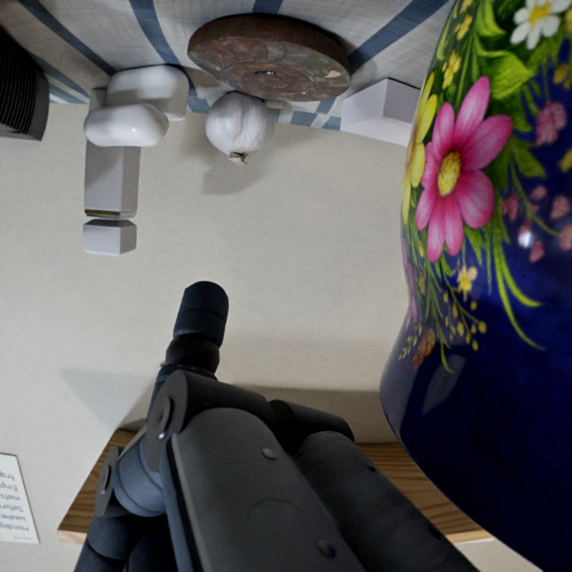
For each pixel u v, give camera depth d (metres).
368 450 0.407
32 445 0.378
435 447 0.056
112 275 0.346
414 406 0.063
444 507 0.317
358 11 0.107
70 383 0.366
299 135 0.337
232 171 0.338
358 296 0.379
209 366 0.101
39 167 0.315
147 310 0.358
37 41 0.142
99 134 0.170
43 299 0.343
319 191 0.351
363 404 0.410
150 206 0.336
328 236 0.362
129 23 0.128
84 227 0.235
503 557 0.525
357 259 0.370
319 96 0.173
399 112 0.167
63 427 0.377
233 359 0.380
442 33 0.061
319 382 0.397
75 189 0.324
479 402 0.050
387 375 0.080
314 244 0.362
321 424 0.065
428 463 0.056
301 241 0.360
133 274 0.349
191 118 0.323
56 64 0.174
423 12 0.101
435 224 0.056
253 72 0.148
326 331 0.384
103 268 0.344
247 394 0.059
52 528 0.409
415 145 0.064
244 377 0.386
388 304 0.385
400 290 0.383
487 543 0.508
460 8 0.053
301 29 0.116
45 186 0.320
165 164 0.330
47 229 0.329
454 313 0.054
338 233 0.362
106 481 0.063
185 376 0.053
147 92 0.173
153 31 0.135
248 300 0.367
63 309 0.348
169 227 0.343
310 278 0.369
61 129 0.310
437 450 0.055
